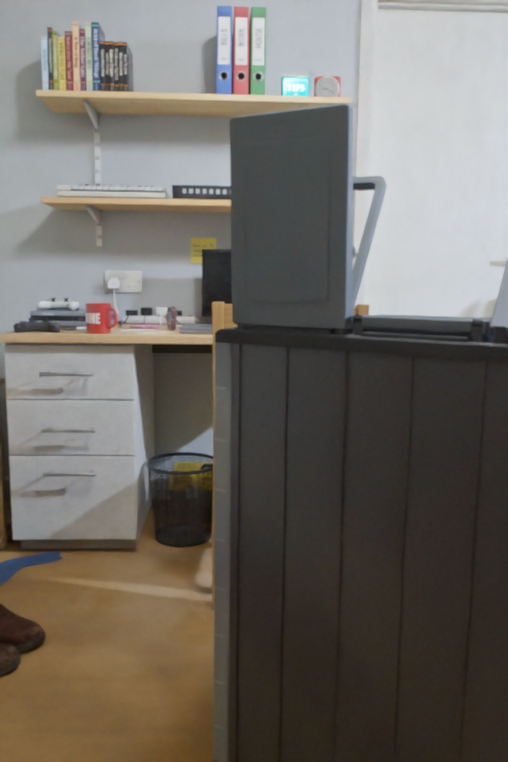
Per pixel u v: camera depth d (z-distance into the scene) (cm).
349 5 251.3
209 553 222.7
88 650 164.0
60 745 130.7
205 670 156.3
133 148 256.0
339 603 107.5
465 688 99.1
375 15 252.2
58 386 211.2
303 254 102.1
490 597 95.5
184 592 194.9
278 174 101.9
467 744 100.0
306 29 252.0
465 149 267.9
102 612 182.6
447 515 97.1
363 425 101.6
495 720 97.5
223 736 121.8
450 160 268.3
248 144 103.5
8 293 262.4
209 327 217.6
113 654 162.4
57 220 259.0
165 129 255.4
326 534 107.1
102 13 248.3
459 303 277.3
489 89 264.7
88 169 256.5
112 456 215.4
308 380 105.2
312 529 108.2
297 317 104.5
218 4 249.4
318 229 100.2
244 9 227.0
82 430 209.2
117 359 210.6
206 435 274.3
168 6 248.8
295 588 111.2
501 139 267.9
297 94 238.7
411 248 273.0
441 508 97.4
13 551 222.2
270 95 255.0
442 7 257.1
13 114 252.4
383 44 260.6
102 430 213.9
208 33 250.8
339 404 103.1
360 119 256.3
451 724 100.9
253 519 113.5
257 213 104.7
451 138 267.0
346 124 95.7
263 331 107.4
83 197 237.4
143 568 210.6
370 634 105.5
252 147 103.2
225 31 227.8
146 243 261.6
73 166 256.1
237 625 117.8
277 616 113.6
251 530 114.0
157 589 196.5
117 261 262.2
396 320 97.4
